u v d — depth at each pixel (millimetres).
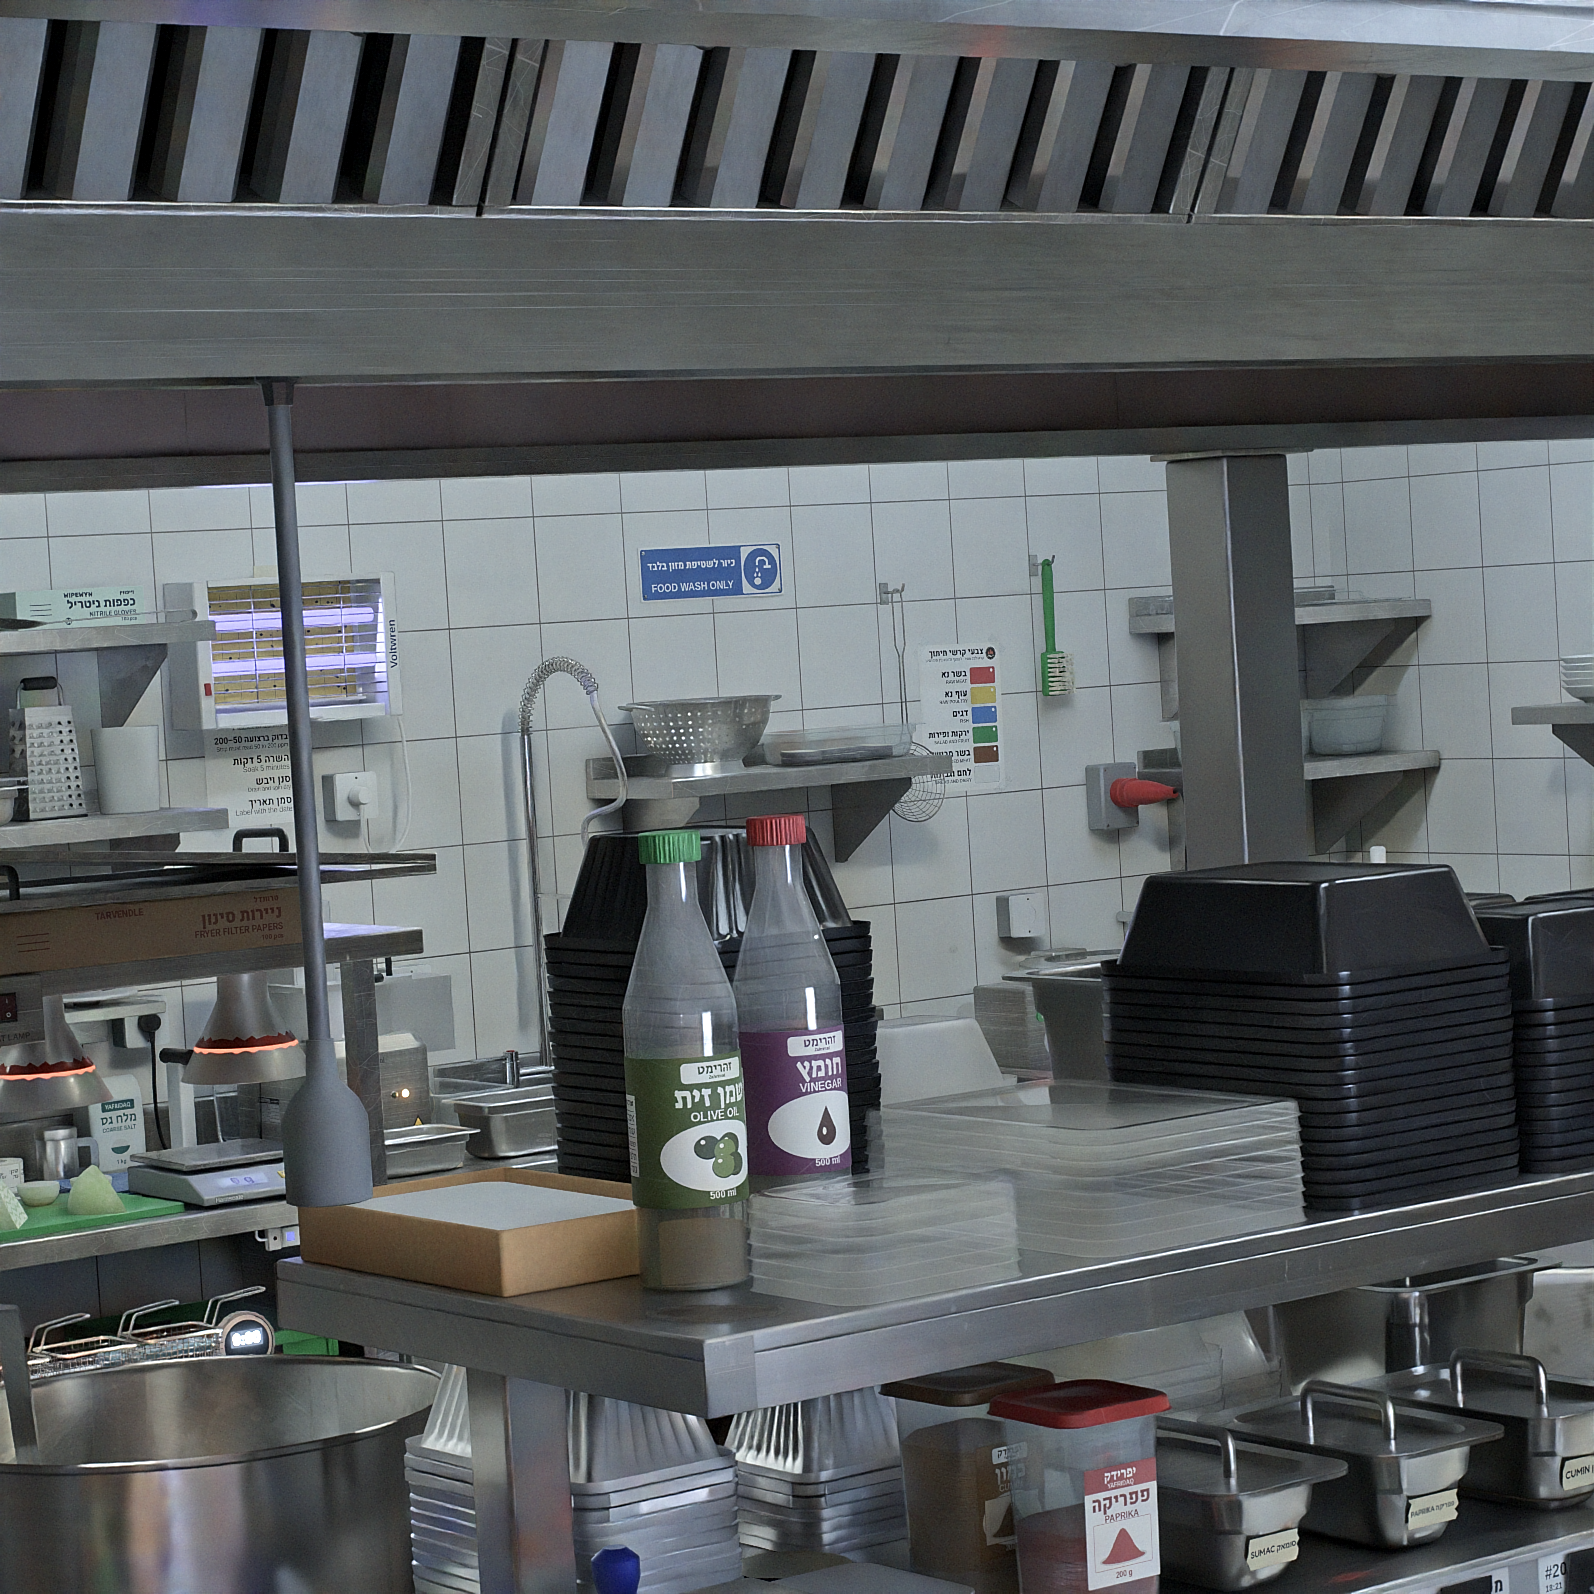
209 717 7152
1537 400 4987
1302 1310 2770
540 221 2169
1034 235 2375
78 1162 6970
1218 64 1155
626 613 7808
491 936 7628
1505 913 2454
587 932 2441
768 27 1028
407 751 7519
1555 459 8363
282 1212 6589
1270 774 4579
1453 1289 2713
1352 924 2343
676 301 2248
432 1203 2354
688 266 2241
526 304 2191
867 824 8011
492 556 7629
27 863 4537
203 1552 2496
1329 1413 2496
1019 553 8386
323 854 4605
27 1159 7039
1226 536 4543
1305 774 8445
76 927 4451
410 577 7523
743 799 7972
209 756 7274
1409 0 1135
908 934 8215
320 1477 2528
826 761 7960
